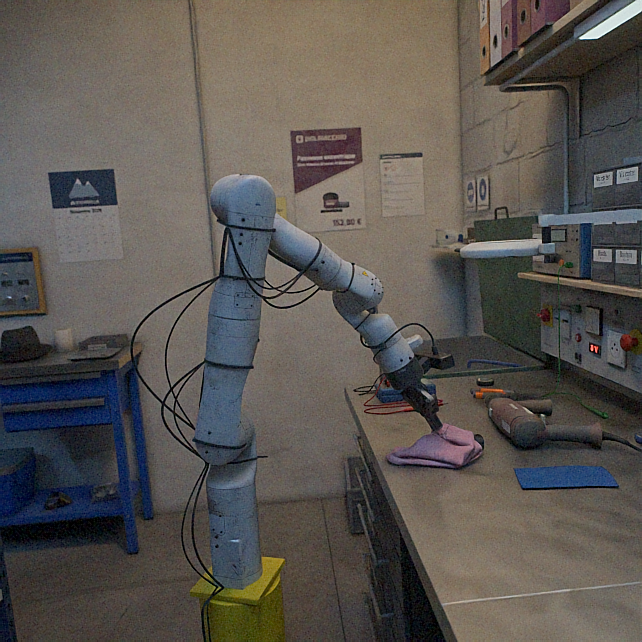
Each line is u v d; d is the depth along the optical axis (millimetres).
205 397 1044
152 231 2854
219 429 1040
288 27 2769
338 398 3051
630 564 836
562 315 1713
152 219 2846
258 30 2760
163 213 2846
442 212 2954
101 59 2724
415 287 2998
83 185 2796
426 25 2817
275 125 2828
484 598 781
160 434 3003
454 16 2821
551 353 1816
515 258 2131
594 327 1537
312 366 3015
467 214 2894
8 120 2730
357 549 2593
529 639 699
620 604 752
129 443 2997
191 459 3035
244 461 1099
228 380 1028
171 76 2759
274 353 2989
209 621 1095
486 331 2563
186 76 2764
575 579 810
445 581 824
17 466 2678
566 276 1671
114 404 2565
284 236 1084
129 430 2987
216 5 2729
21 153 2755
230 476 1096
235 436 1044
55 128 2751
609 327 1481
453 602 777
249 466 1116
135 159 2799
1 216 2788
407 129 2881
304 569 2464
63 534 2901
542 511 1004
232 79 2782
